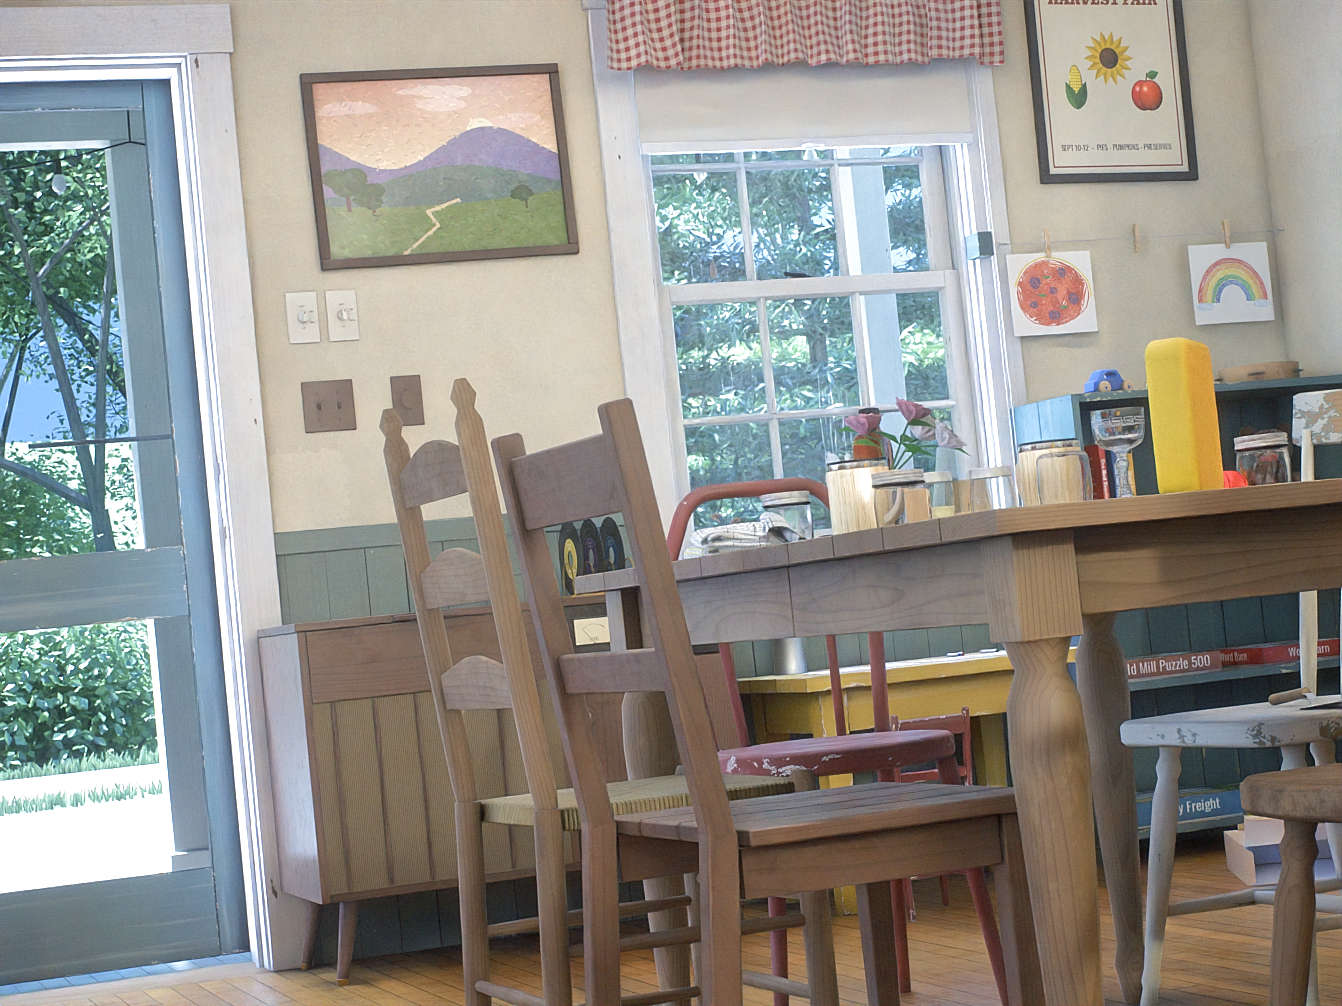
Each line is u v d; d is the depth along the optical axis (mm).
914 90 6285
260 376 5732
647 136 6042
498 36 5981
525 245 5955
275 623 5681
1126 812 4063
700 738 2667
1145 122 6536
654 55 5984
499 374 5919
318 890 5261
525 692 3254
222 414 5677
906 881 5377
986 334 6326
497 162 5948
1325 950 4420
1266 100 6632
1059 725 2632
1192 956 4507
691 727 2664
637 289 6027
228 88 5737
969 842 2782
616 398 6010
